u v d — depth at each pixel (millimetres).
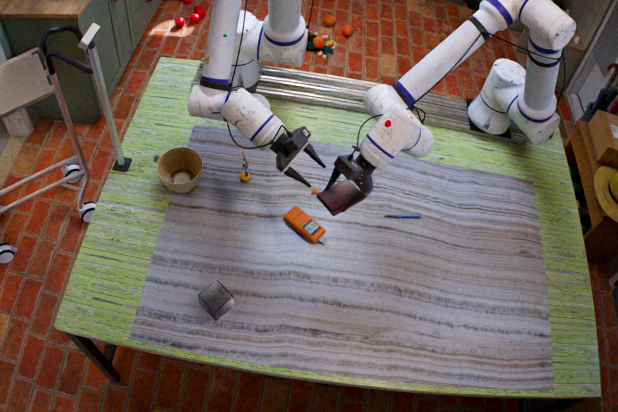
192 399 2119
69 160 2466
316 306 1608
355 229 1776
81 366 2153
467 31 1393
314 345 1534
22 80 1895
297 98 2087
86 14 2367
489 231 1805
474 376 1492
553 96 1691
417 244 1757
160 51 3364
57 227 2551
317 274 1671
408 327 1581
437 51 1435
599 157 2416
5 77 1904
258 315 1579
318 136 2005
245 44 1895
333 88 2125
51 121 2964
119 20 2831
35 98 1811
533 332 1582
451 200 1873
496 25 1374
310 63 3371
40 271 2401
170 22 3558
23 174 2727
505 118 1990
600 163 2441
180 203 1791
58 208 2617
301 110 2078
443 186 1907
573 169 2846
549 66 1422
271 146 1438
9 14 2246
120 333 1510
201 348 1505
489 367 1510
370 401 2160
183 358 1498
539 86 1545
